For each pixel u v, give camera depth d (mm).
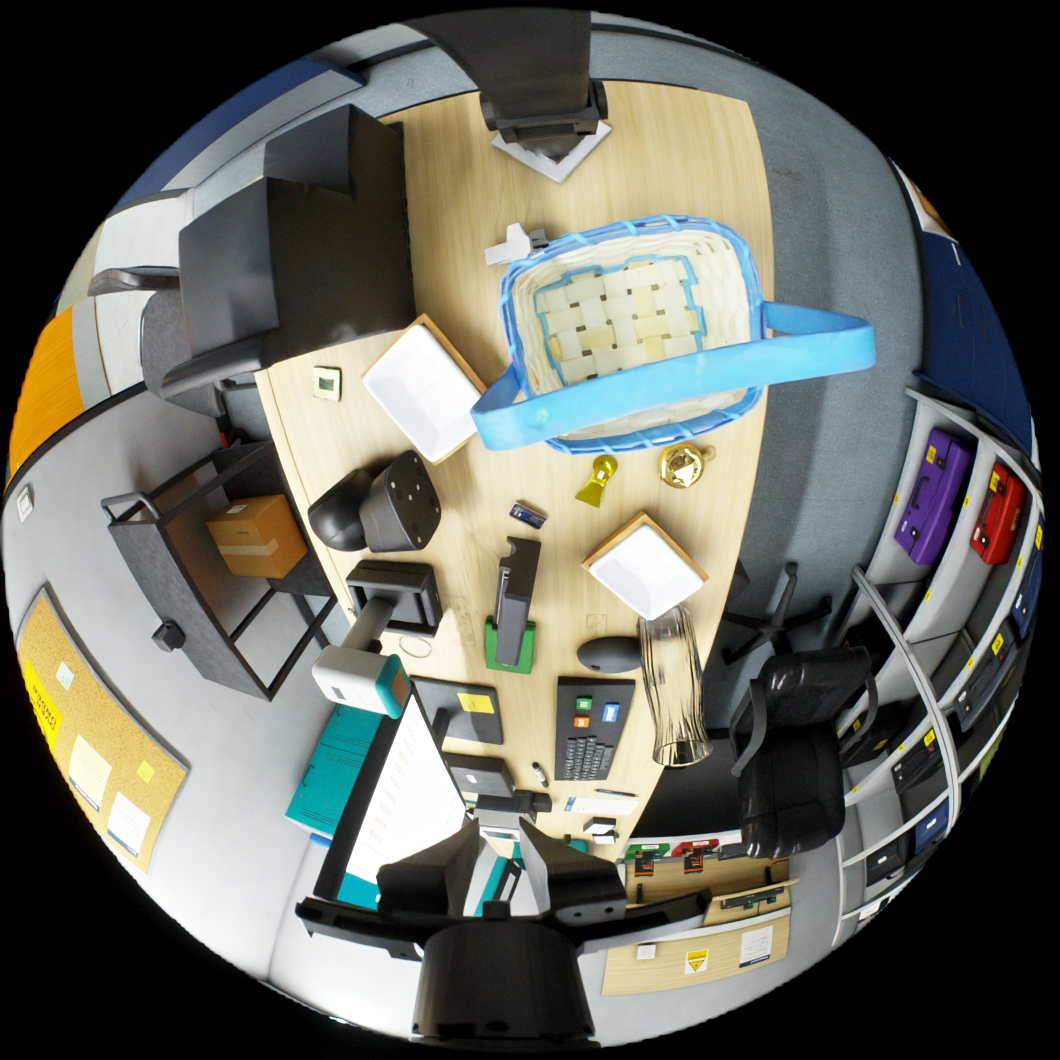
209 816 1074
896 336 871
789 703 1232
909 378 934
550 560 489
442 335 324
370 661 398
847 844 1225
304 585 1659
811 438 1172
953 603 870
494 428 164
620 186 255
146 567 881
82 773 437
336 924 89
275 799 1549
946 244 361
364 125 176
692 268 266
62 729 428
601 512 441
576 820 1063
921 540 989
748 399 253
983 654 547
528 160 245
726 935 1045
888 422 1054
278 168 175
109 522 871
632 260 271
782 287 924
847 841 1243
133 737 817
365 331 258
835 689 1125
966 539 732
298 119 703
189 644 1087
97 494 808
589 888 106
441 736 676
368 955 1097
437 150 249
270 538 1303
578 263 259
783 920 980
